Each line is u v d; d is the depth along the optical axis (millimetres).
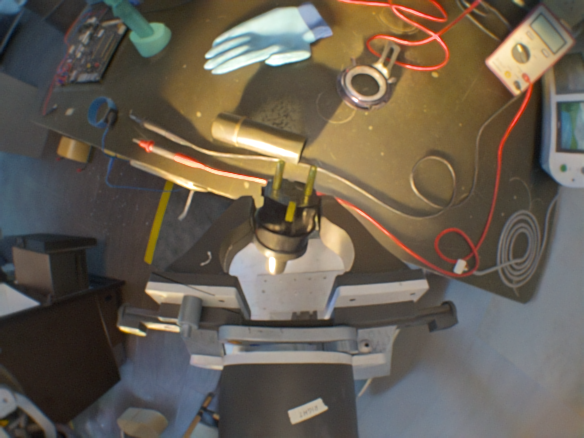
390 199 277
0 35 1246
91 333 818
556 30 123
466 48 263
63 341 642
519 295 253
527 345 229
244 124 258
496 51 218
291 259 148
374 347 92
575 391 100
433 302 588
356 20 281
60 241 719
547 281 239
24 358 423
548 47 149
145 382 1114
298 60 289
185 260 113
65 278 755
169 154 293
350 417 63
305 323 101
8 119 823
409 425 399
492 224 261
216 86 300
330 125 285
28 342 466
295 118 288
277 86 292
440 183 270
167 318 95
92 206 1149
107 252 1134
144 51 300
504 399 215
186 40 307
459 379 347
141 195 1109
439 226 270
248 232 143
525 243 253
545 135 231
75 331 724
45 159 1221
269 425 55
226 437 57
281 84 291
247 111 295
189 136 303
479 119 263
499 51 214
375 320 95
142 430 1048
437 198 271
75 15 847
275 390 63
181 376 1086
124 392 1137
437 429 313
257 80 294
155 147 294
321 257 549
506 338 283
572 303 173
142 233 1107
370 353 90
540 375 173
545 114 230
